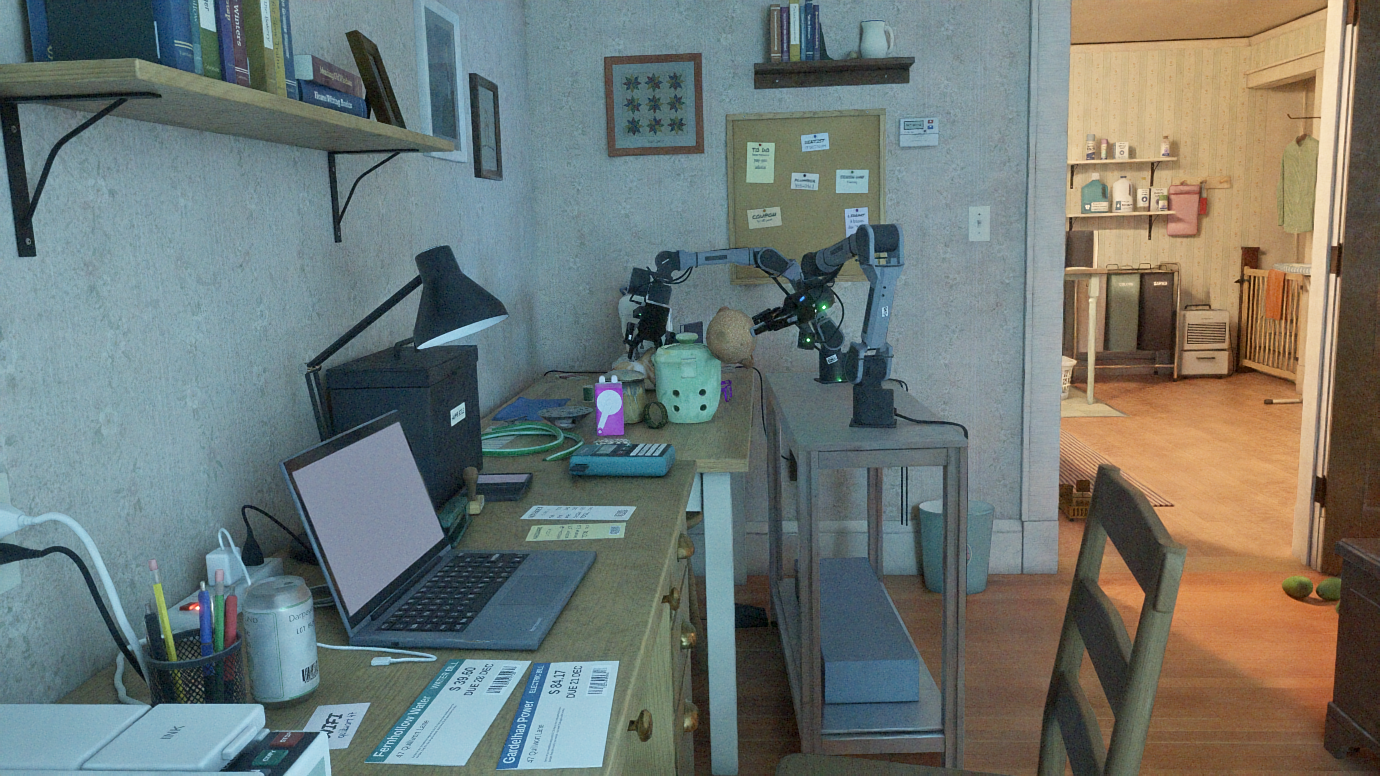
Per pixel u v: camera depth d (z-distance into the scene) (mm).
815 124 3299
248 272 1509
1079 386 7213
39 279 1073
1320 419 3377
